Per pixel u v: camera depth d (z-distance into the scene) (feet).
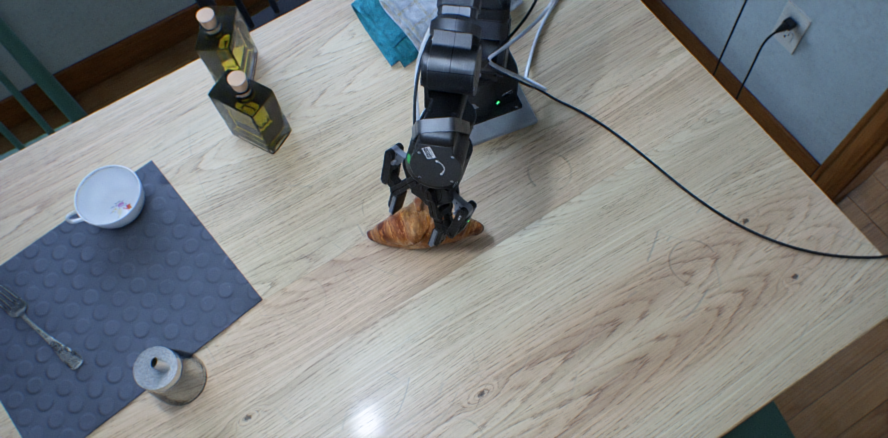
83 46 6.491
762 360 3.153
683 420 3.071
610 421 3.083
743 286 3.285
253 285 3.392
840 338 3.175
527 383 3.160
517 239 3.422
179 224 3.521
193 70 3.879
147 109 3.796
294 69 3.852
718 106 3.650
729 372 3.140
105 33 6.511
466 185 3.543
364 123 3.705
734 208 3.433
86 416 3.181
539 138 3.626
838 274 3.287
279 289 3.379
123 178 3.562
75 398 3.214
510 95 3.606
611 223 3.432
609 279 3.326
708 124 3.613
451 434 3.091
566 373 3.169
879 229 5.963
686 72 3.736
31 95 6.549
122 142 3.725
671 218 3.428
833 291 3.257
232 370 3.241
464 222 3.092
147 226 3.524
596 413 3.098
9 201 3.622
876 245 5.911
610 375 3.157
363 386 3.187
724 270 3.318
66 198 3.614
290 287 3.380
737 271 3.313
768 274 3.301
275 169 3.625
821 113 5.550
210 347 3.286
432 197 3.055
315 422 3.136
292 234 3.484
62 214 3.581
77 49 6.481
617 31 3.854
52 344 3.292
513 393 3.146
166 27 6.779
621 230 3.416
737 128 3.597
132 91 6.821
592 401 3.118
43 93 6.604
